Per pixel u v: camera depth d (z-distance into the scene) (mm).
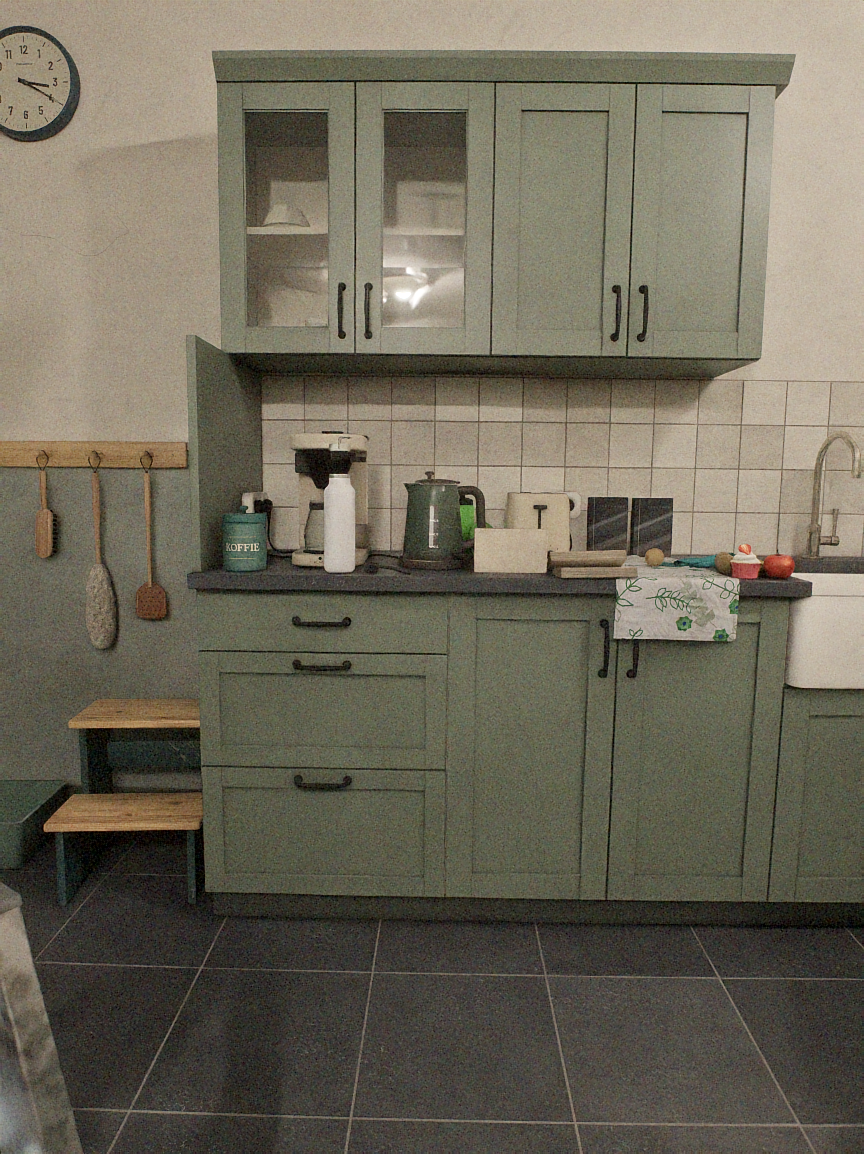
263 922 1888
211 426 1782
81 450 2271
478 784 1800
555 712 1775
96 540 2262
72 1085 1362
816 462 2185
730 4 2104
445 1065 1427
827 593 2152
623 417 2243
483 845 1819
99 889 2026
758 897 1815
